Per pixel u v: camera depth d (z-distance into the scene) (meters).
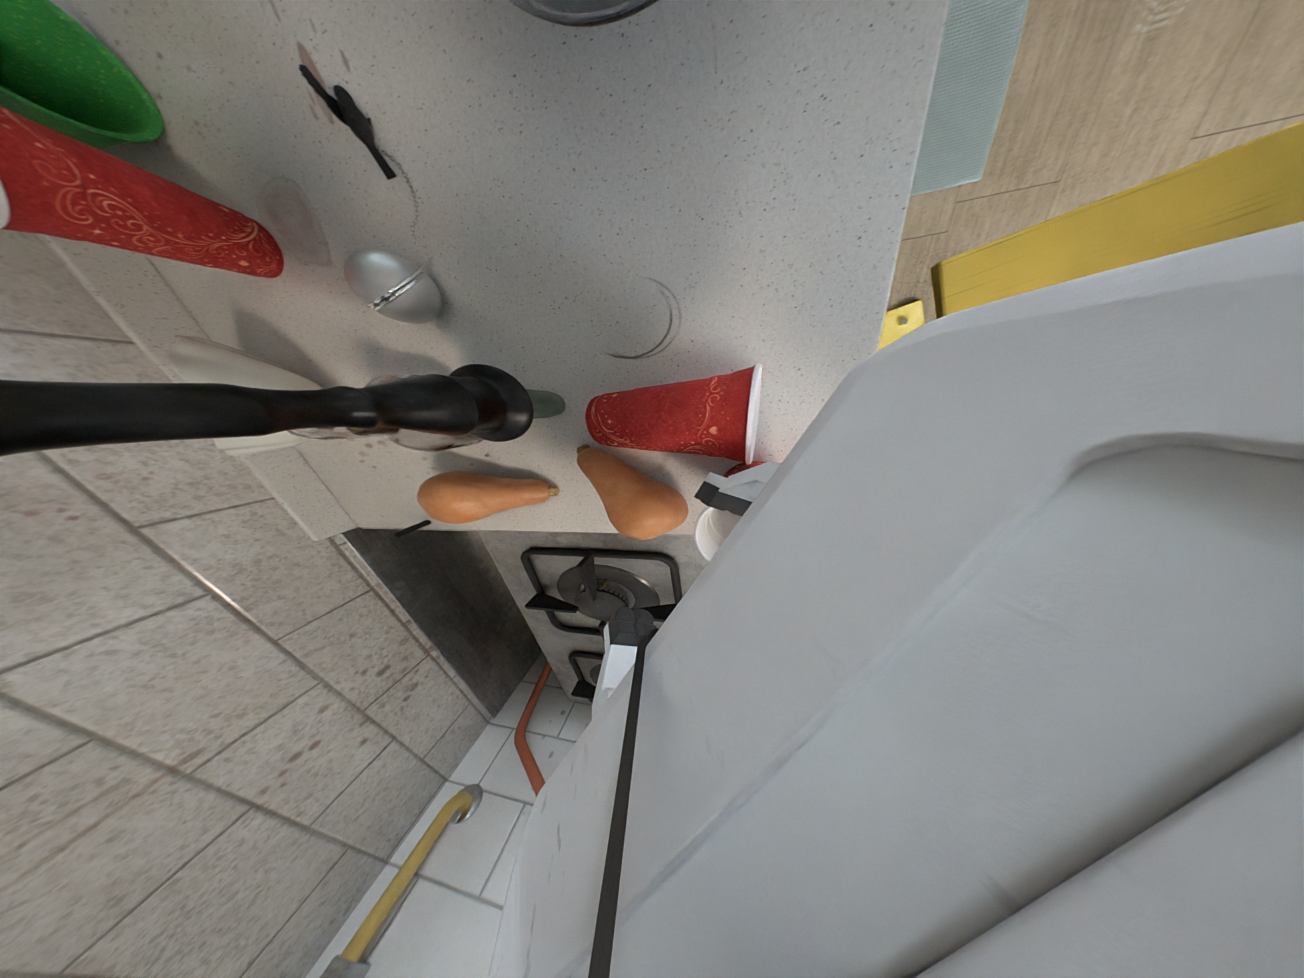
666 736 0.052
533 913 0.061
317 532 0.349
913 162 0.140
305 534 0.343
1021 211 0.659
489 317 0.217
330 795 0.358
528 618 0.478
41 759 0.209
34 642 0.208
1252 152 0.166
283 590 0.325
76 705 0.220
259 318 0.258
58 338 0.218
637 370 0.215
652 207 0.168
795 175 0.150
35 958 0.205
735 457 0.173
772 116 0.142
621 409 0.180
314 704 0.346
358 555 0.389
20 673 0.203
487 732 0.578
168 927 0.254
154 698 0.250
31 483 0.208
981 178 0.647
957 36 0.565
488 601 0.597
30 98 0.198
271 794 0.312
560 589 0.418
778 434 0.217
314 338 0.257
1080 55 0.551
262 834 0.306
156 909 0.249
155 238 0.177
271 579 0.316
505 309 0.212
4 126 0.133
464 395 0.135
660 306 0.191
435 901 0.378
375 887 0.394
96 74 0.184
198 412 0.072
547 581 0.418
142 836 0.244
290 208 0.207
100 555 0.230
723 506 0.099
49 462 0.214
